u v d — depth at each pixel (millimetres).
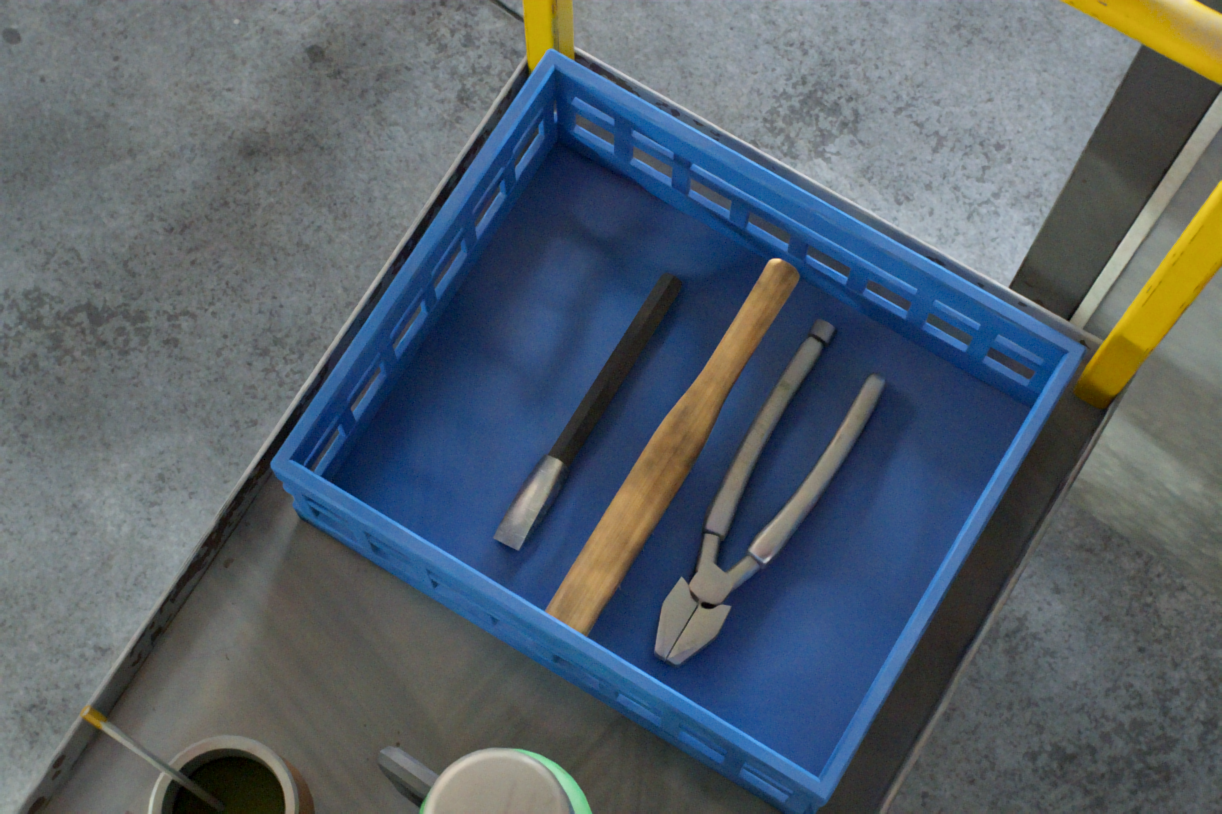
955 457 1368
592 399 1362
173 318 2245
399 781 1123
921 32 2330
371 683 1336
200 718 1330
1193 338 1707
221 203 2279
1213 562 2092
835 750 1197
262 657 1340
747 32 2330
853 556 1351
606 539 1312
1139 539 2164
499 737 1327
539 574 1348
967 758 2124
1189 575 2163
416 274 1271
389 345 1315
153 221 2273
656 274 1400
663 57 2323
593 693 1320
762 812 1315
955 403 1377
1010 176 2286
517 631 1309
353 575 1354
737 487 1342
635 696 1254
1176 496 2007
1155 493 2033
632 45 2327
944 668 1338
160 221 2273
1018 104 2308
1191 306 1663
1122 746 2127
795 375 1364
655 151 1345
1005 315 1262
